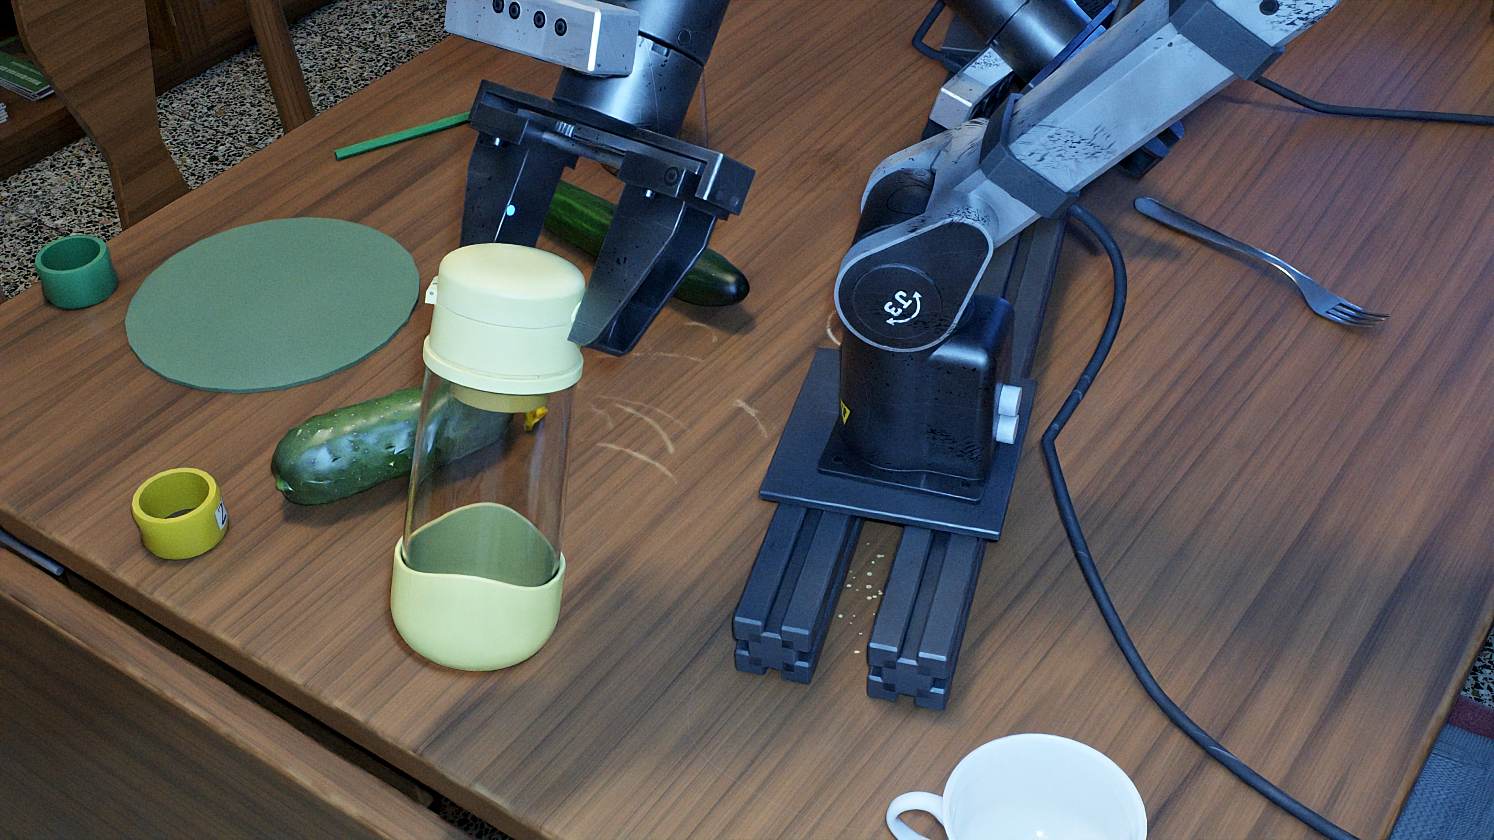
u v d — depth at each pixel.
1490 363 1.036
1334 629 0.876
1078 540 0.874
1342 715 0.834
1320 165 1.209
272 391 1.045
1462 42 1.337
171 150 2.721
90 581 0.958
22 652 0.996
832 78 1.321
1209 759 0.815
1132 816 0.725
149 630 1.012
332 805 0.848
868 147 1.243
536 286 0.704
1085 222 0.852
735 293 1.057
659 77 0.717
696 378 1.045
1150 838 0.782
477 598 0.744
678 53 0.719
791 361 1.055
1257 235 1.145
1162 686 0.850
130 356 1.076
